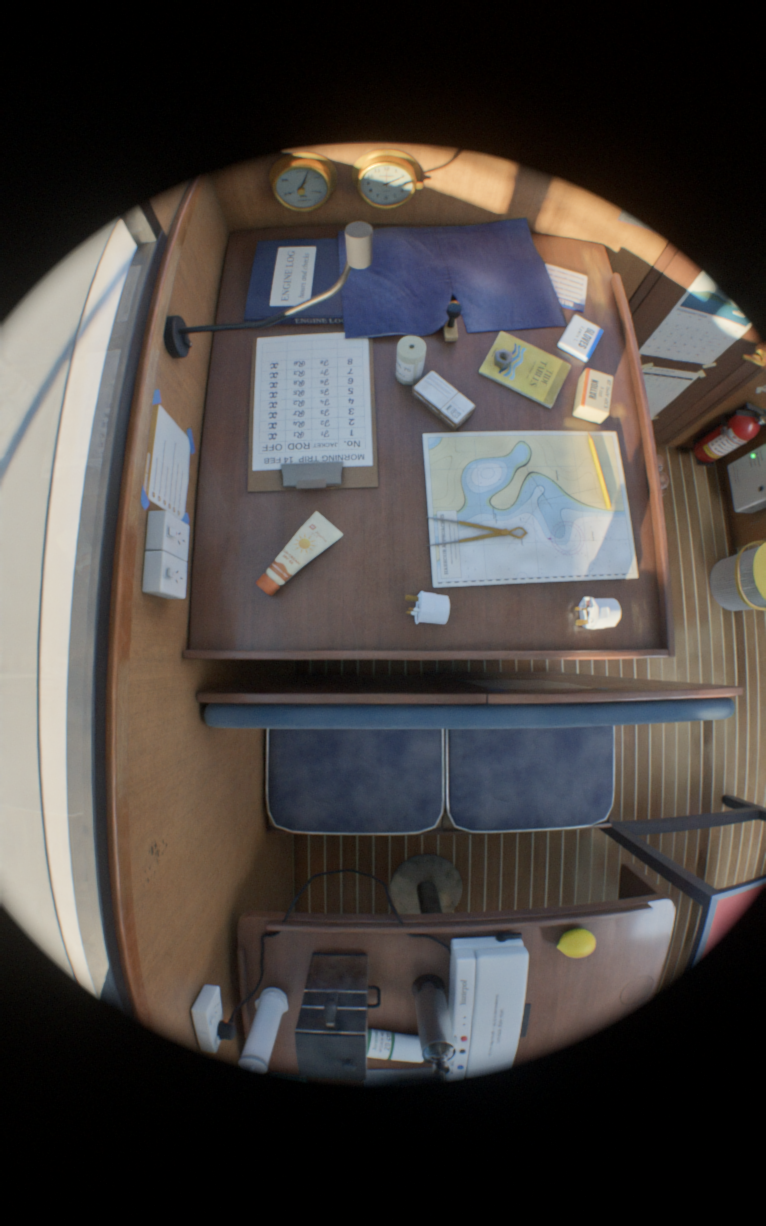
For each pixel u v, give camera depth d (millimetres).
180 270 589
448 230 764
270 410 719
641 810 1532
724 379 1178
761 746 1552
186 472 669
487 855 1519
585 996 790
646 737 1561
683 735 1561
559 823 1116
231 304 748
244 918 814
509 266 752
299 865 1516
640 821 1339
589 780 1128
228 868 844
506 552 691
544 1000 791
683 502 1658
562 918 798
